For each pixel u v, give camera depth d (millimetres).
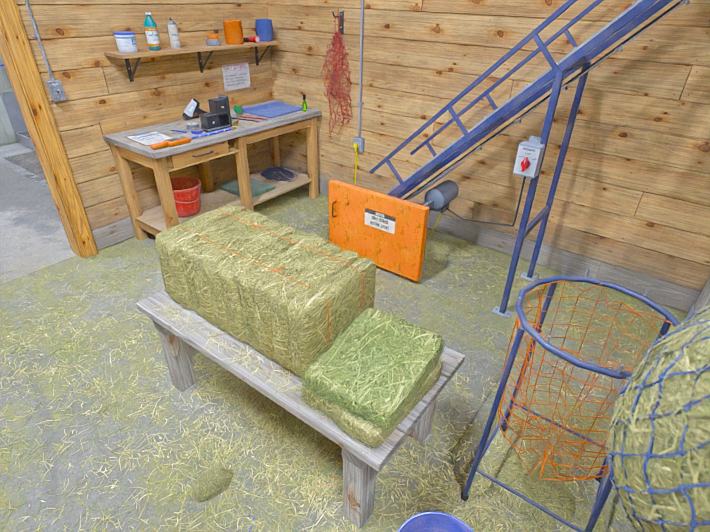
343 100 3974
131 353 2566
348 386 1470
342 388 1464
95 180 3336
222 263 1782
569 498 1881
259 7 3981
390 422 1408
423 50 3353
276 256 1817
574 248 3295
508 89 3109
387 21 3427
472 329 2824
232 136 3404
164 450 2036
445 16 3157
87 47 3008
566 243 3315
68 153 3129
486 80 3172
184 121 3653
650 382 741
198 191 3595
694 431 640
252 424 2169
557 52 2843
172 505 1821
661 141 2710
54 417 2176
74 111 3072
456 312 2971
